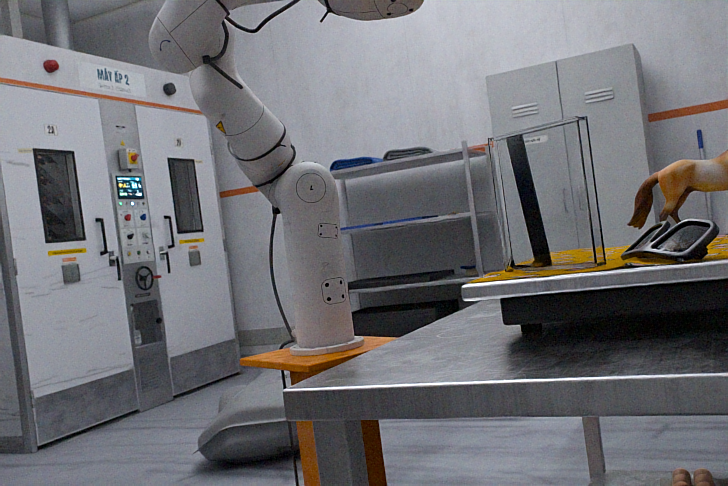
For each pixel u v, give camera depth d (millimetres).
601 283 852
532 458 2995
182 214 6210
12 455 4305
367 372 828
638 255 904
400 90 5643
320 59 5916
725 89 4720
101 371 4797
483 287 911
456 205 5508
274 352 1298
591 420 2076
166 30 1093
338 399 766
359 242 5865
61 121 4747
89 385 4697
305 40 5963
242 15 6199
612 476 2044
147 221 5317
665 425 3214
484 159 5398
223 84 1193
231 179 6343
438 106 5523
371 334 5190
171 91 5666
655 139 4907
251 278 6316
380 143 5739
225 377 5941
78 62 4934
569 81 4611
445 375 753
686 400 625
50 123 4667
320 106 5941
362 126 5795
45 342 4442
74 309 4661
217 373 5839
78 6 6594
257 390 3401
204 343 5742
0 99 4366
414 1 1010
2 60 4412
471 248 5479
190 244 5729
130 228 5159
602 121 4542
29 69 4576
